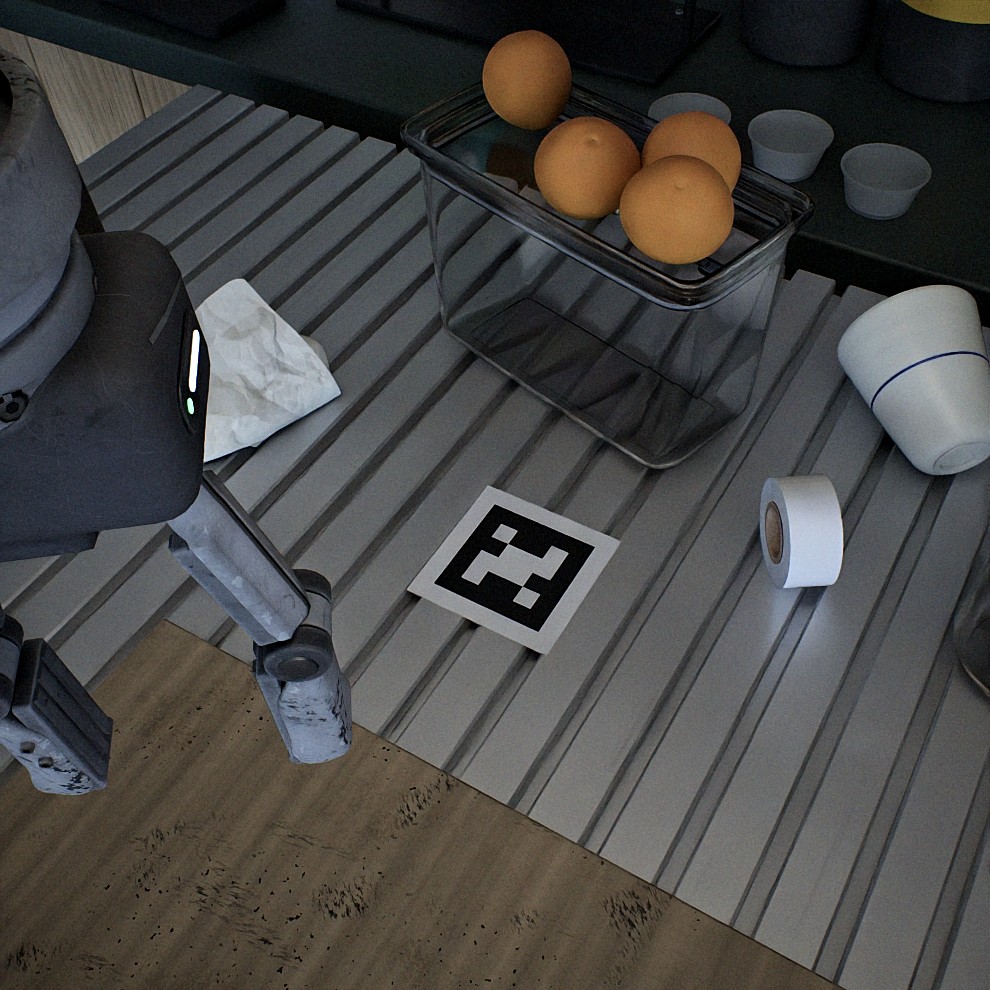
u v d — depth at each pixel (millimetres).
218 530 165
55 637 560
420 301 726
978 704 516
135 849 470
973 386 578
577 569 575
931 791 488
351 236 785
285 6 1032
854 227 776
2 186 109
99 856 469
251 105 904
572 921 445
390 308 730
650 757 504
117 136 1174
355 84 930
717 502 604
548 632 549
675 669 533
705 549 582
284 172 833
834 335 692
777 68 928
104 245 140
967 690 521
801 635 545
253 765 495
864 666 545
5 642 194
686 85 913
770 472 617
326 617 194
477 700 525
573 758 503
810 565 530
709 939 439
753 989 425
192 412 142
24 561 589
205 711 514
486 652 543
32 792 489
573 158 521
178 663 533
